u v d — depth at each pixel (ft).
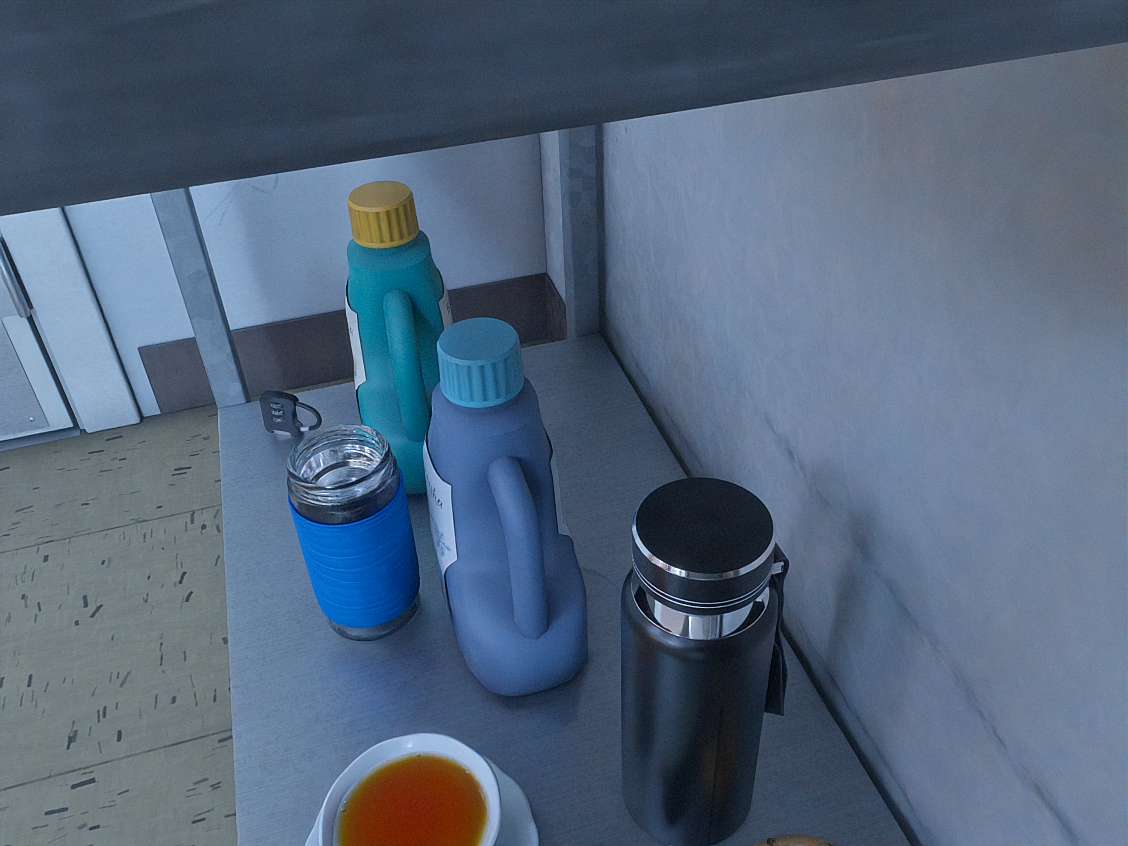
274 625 2.511
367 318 2.699
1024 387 1.422
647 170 2.758
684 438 2.933
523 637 2.181
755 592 1.609
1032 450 1.434
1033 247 1.344
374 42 0.203
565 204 3.212
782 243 2.059
